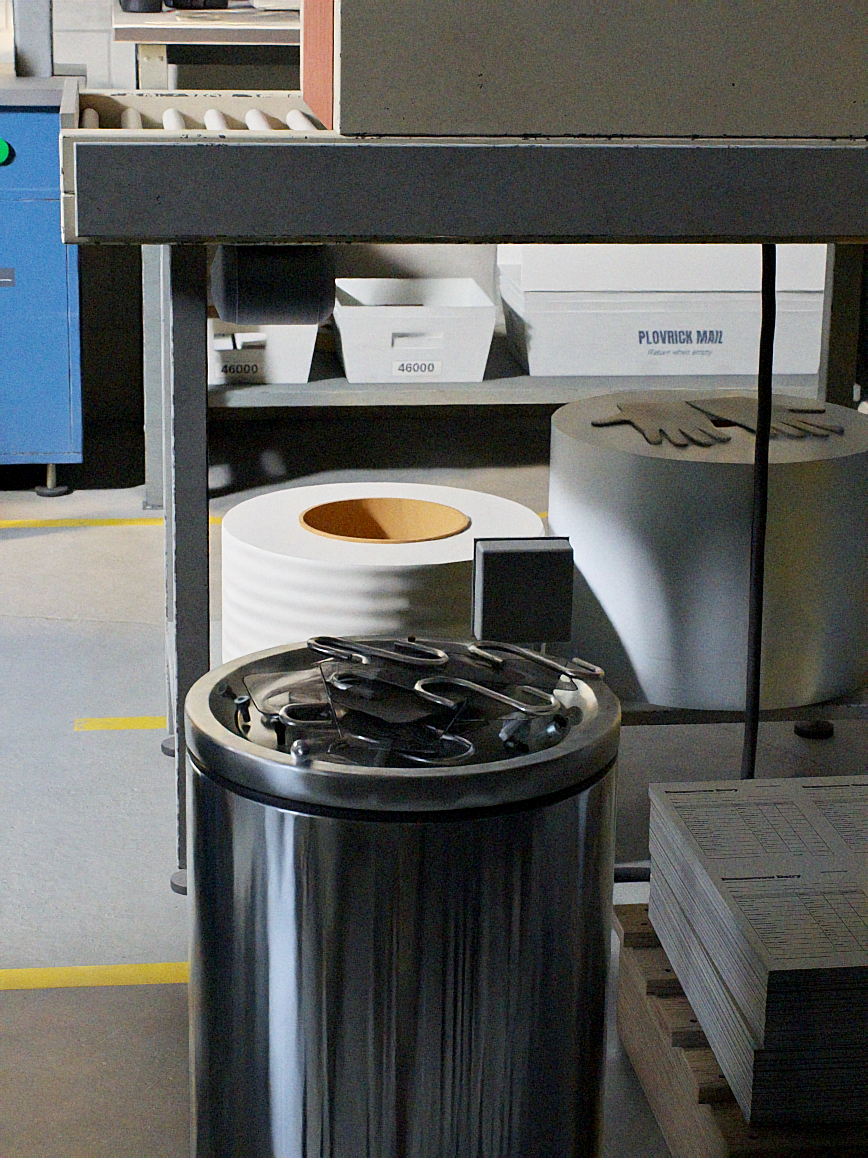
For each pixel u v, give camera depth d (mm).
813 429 3021
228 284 2764
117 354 5204
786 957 2058
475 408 5343
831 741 3406
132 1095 2395
